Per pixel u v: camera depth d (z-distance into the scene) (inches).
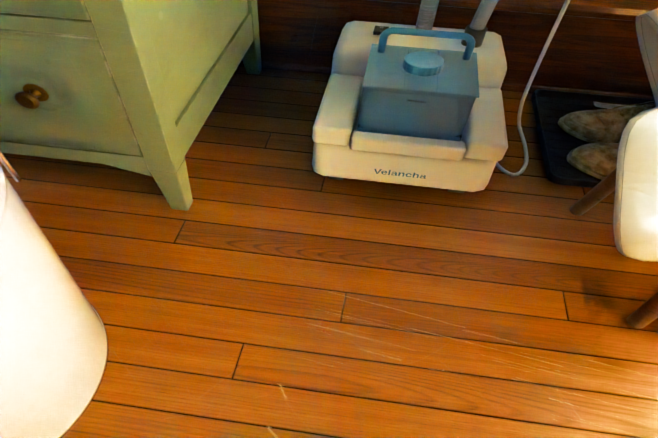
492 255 31.03
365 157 31.85
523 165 36.79
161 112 26.37
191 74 30.37
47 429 21.55
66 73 24.56
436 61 28.86
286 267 30.06
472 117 31.14
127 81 24.37
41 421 20.77
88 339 23.07
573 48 40.29
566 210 33.92
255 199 34.06
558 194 35.00
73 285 22.45
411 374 25.44
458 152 29.68
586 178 35.96
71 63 23.97
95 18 21.60
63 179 35.08
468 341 26.82
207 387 24.76
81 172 35.63
